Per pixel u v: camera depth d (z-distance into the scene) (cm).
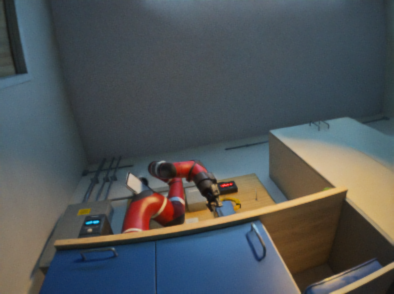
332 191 91.0
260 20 236.9
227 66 250.8
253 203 167.0
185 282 65.3
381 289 60.7
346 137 153.2
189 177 120.8
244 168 218.7
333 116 291.5
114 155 268.5
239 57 248.9
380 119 277.9
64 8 203.6
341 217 94.3
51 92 196.7
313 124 184.2
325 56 260.6
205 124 270.8
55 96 204.4
